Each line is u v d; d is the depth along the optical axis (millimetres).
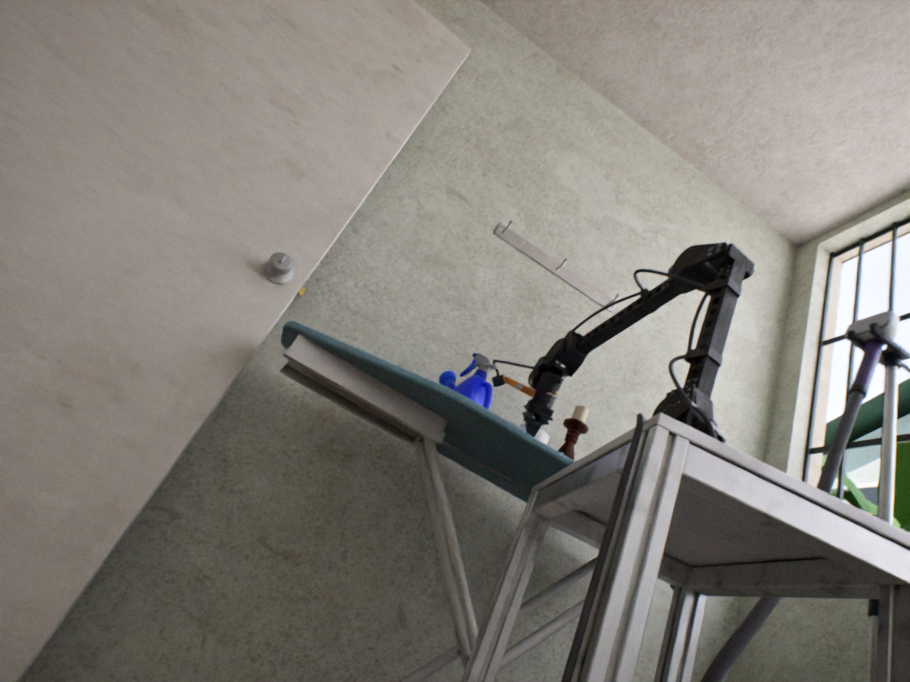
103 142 1129
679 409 816
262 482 1221
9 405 943
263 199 1254
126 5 1230
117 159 1133
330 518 1254
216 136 1243
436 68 1607
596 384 1676
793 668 1394
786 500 548
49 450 952
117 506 975
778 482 553
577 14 1904
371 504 1300
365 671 1186
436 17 1892
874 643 989
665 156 2159
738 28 1738
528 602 1212
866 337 1286
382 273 1502
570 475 775
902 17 1548
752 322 2057
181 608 1092
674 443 550
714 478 543
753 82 1853
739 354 1974
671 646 864
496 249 1684
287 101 1351
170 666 1057
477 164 1760
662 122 2108
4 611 871
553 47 2038
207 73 1275
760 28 1713
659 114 2086
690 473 540
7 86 1076
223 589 1130
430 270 1566
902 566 542
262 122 1305
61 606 904
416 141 1690
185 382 1078
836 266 2218
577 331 1710
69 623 1018
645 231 1978
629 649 459
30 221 1032
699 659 1522
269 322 1185
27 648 871
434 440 1093
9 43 1098
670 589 1555
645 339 1814
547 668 1346
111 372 1026
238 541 1167
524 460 1125
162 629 1070
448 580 1104
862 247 2088
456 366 1504
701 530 757
